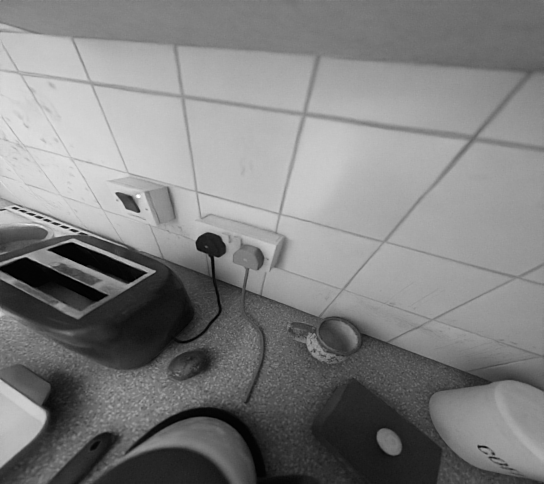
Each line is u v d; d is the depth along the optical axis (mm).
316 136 209
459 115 161
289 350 385
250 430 267
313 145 216
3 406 266
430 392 354
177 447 134
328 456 269
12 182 585
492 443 242
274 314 451
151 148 303
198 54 199
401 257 270
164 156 304
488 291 259
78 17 167
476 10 84
